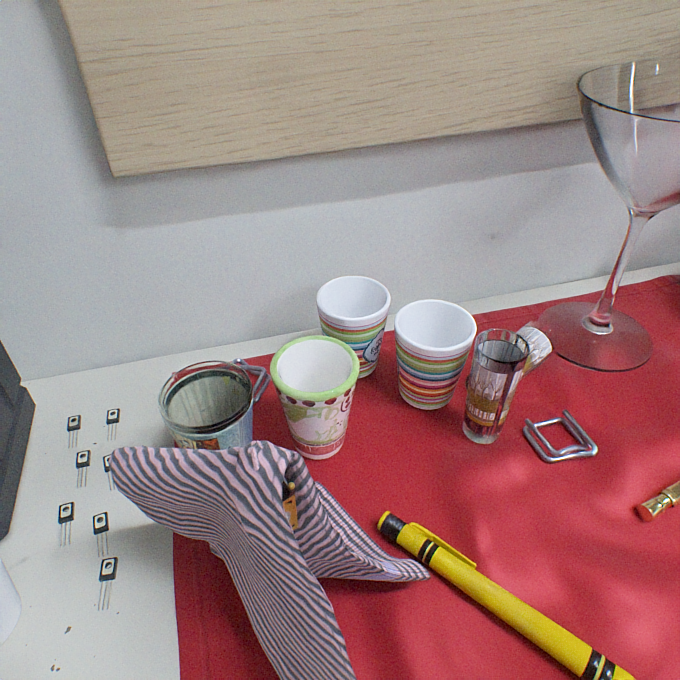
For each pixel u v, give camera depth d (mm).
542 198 398
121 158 291
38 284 342
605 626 245
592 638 243
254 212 347
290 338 407
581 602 253
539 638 233
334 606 256
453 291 434
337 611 254
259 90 286
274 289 389
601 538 278
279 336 409
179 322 386
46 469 321
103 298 359
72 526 292
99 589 266
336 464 317
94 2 246
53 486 312
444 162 359
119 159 291
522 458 314
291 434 311
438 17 286
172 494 191
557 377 360
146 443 334
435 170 361
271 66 280
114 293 359
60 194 310
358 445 327
